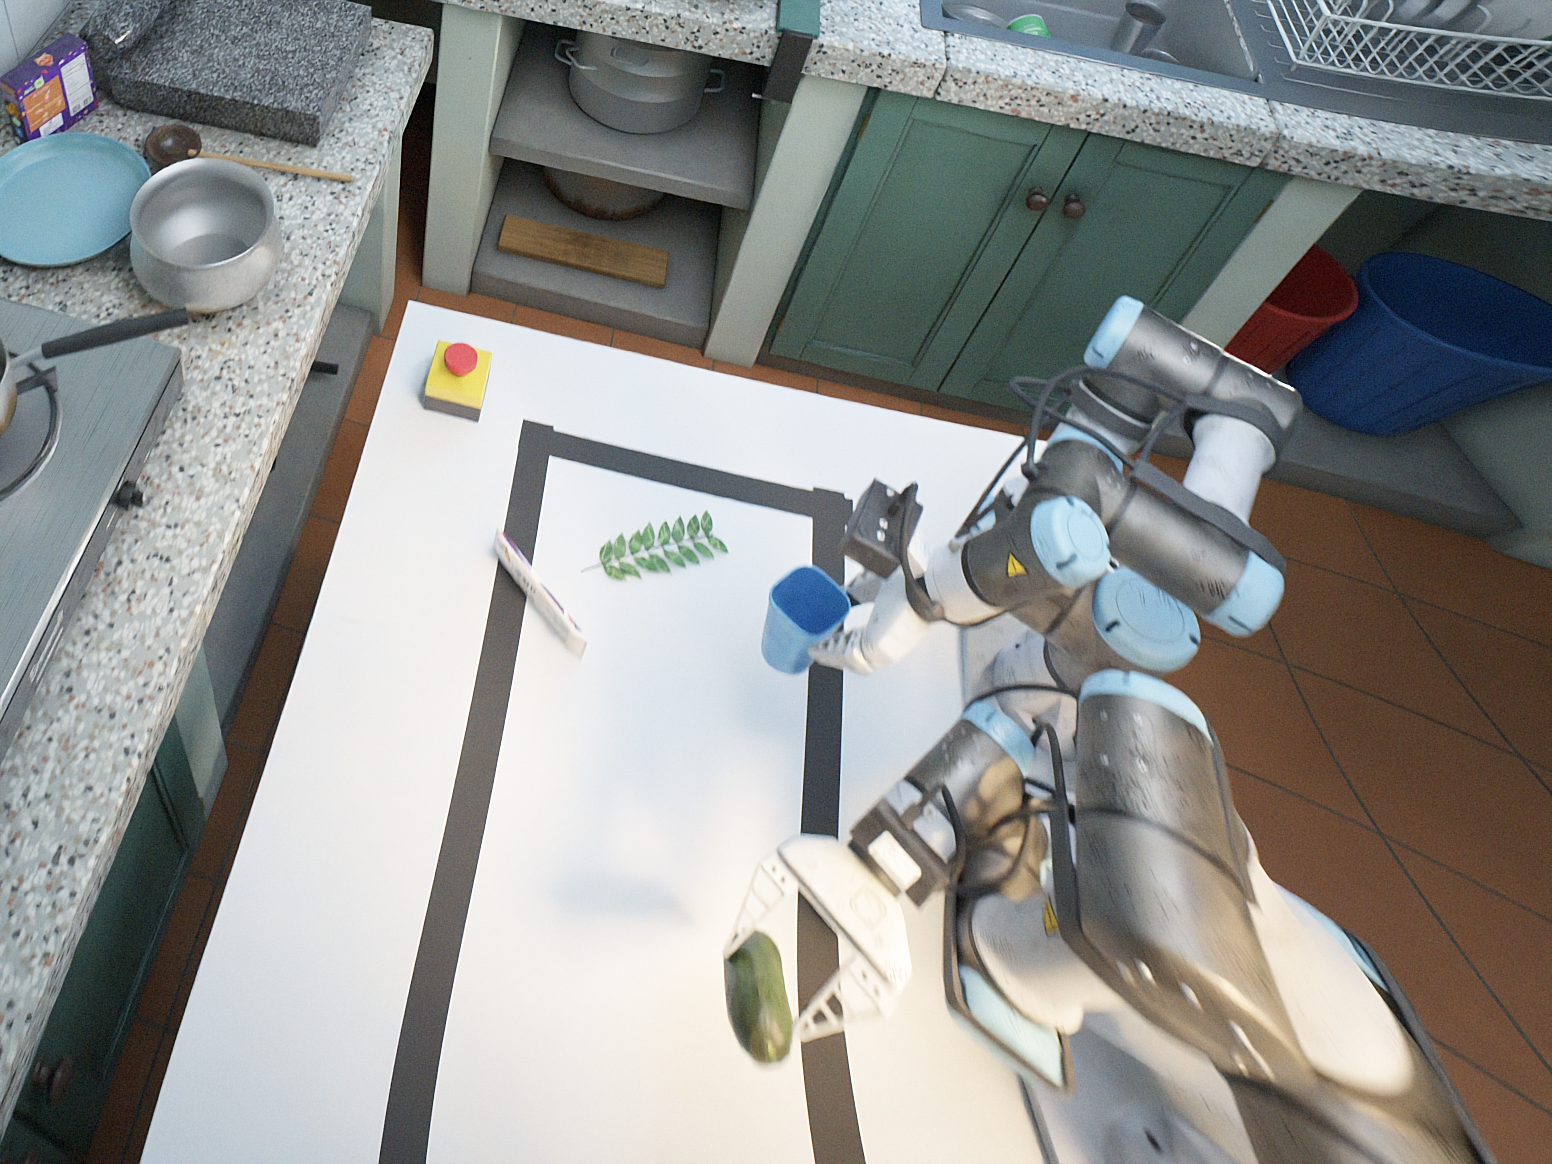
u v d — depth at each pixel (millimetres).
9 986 954
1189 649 986
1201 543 846
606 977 985
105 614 1209
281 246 1501
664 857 1060
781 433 1403
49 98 1672
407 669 1197
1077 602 1035
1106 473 892
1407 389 1988
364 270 2234
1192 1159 903
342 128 1743
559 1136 909
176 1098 921
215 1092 924
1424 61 1697
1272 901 799
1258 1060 696
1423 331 1918
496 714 1164
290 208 1625
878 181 1894
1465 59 1663
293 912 1026
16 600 1132
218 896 1626
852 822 1077
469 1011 966
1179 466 2132
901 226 1950
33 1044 960
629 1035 953
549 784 1113
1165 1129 927
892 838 826
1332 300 2018
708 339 2292
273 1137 906
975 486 1347
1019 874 893
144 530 1279
